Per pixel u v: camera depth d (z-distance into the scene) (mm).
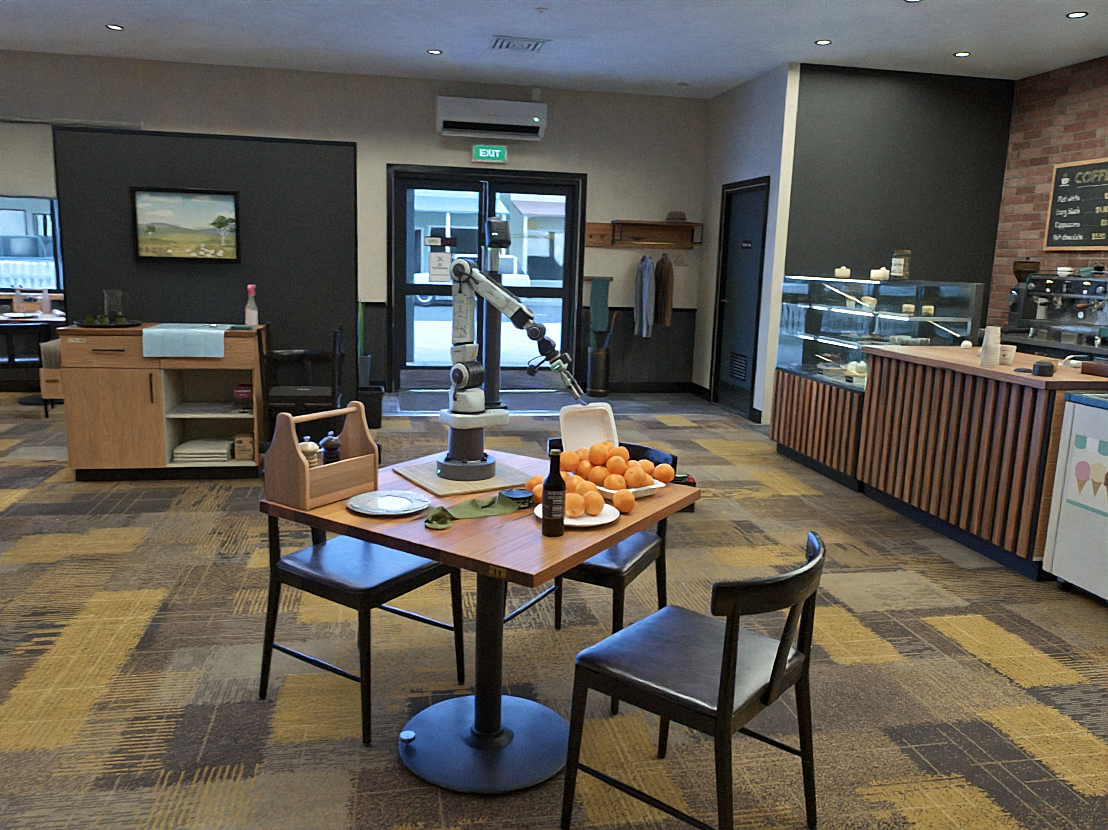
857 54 6637
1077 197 6662
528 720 2527
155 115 7713
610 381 8981
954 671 2977
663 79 7769
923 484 4561
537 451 6159
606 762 2373
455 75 7879
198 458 5107
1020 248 7308
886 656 3076
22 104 7500
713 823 2129
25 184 7585
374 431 6671
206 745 2394
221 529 4234
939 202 7417
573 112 8404
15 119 7451
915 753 2465
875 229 7350
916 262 7478
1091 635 3311
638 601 3502
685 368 9104
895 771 2373
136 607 3291
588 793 2233
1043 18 5549
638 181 8648
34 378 7917
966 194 7451
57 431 6317
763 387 7431
